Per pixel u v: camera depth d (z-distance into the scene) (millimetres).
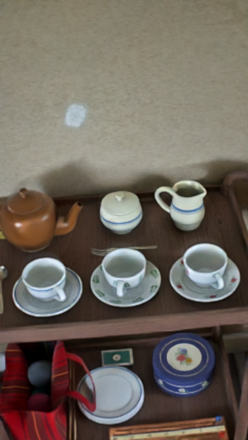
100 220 1439
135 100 1361
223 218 1417
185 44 1277
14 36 1240
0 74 1296
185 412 1670
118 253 1265
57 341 1781
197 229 1393
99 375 1752
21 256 1360
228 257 1316
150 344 1862
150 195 1484
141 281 1269
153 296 1244
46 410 1585
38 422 1506
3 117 1367
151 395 1723
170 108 1379
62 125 1392
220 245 1347
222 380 1745
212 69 1319
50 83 1319
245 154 1474
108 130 1408
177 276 1265
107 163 1468
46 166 1463
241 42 1279
